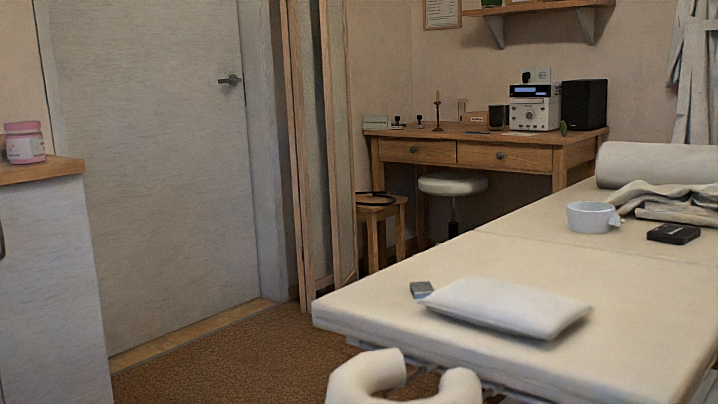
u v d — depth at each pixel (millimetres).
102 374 1908
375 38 3378
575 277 1423
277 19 2841
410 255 3690
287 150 2972
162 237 2665
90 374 1879
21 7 2019
